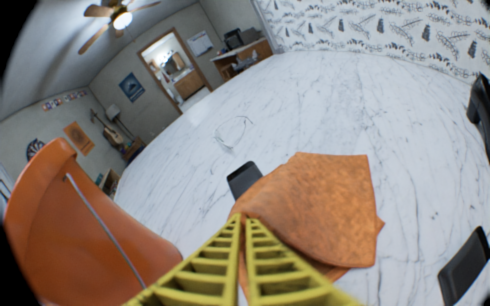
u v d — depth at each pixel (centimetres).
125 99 256.0
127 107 266.4
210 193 30.7
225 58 306.1
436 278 5.3
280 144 32.2
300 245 10.7
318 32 58.6
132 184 52.5
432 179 13.4
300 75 52.6
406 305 5.7
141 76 256.8
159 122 328.2
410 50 29.7
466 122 12.3
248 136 38.7
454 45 12.3
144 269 12.3
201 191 32.1
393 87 29.1
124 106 260.8
